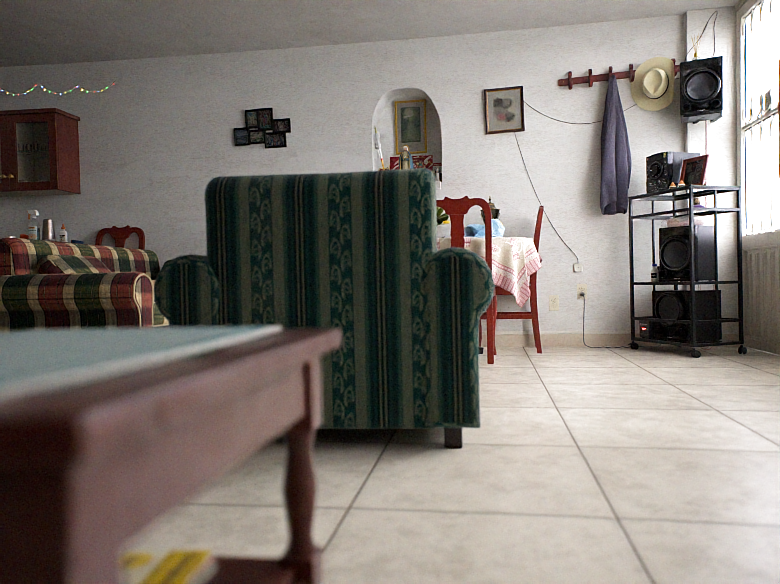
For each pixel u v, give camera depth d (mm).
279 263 1884
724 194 4418
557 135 4637
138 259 4500
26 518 336
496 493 1487
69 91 5208
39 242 3568
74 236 5218
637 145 4556
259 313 1894
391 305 1847
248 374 516
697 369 3388
